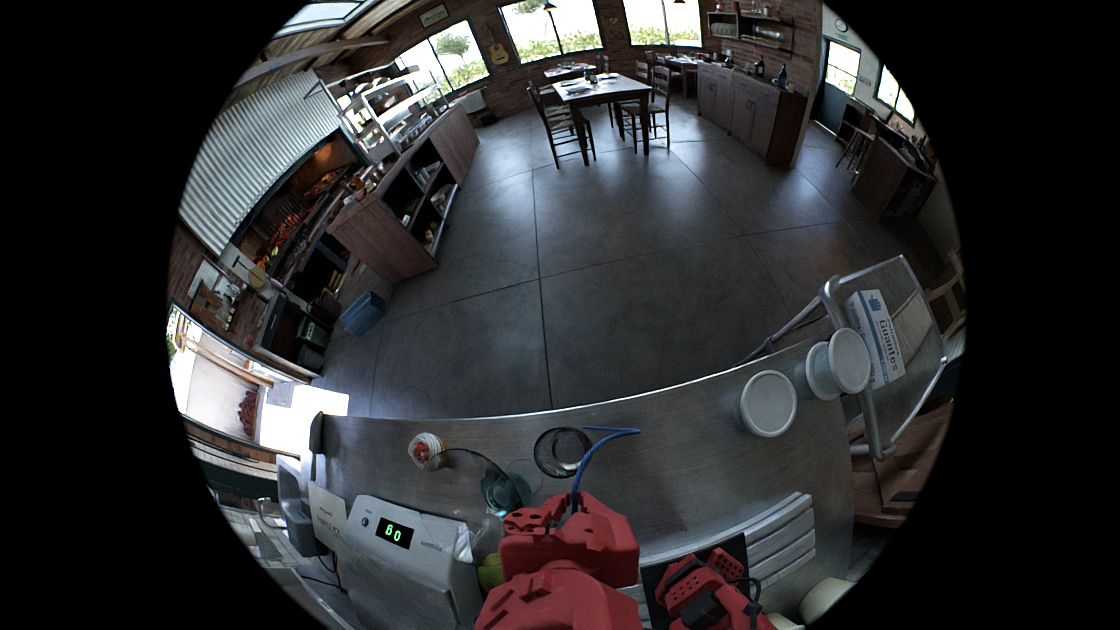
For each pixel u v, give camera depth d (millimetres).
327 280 2517
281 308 1358
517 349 1421
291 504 361
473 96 3473
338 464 354
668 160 2043
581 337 1369
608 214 1801
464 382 1389
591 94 1559
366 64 2055
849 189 1392
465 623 122
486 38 2492
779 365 286
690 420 292
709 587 87
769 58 1041
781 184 1613
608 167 2148
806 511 141
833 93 1442
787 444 227
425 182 1994
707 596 78
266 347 1112
